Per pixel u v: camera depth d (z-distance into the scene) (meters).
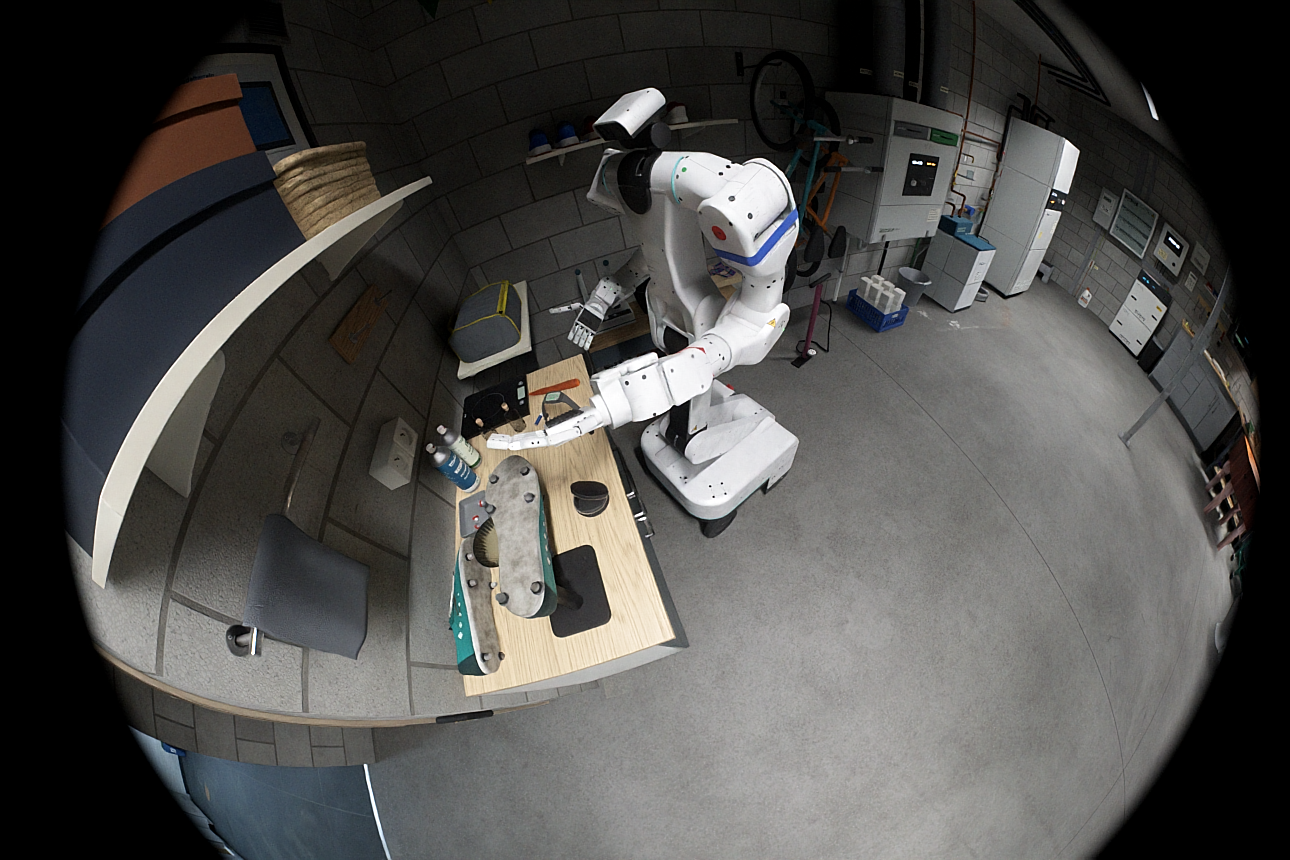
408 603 0.480
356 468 0.471
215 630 0.135
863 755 0.840
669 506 1.614
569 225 1.501
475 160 1.098
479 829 0.779
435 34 0.584
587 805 0.869
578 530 0.688
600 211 1.497
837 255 1.553
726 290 1.901
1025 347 1.885
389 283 0.713
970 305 2.225
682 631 1.080
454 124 0.937
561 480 0.772
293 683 0.204
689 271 0.682
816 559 1.344
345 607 0.287
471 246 1.392
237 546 0.205
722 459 1.288
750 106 1.203
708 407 1.091
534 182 1.277
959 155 1.541
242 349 0.258
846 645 1.110
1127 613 0.643
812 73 1.106
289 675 0.205
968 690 0.857
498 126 1.021
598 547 0.658
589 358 2.111
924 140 1.055
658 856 0.719
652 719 1.066
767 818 0.768
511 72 0.853
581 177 1.334
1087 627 0.752
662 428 1.237
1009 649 0.886
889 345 2.073
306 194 0.202
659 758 0.970
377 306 0.623
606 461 0.786
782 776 0.861
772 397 1.934
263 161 0.117
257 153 0.105
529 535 0.450
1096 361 1.657
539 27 0.726
